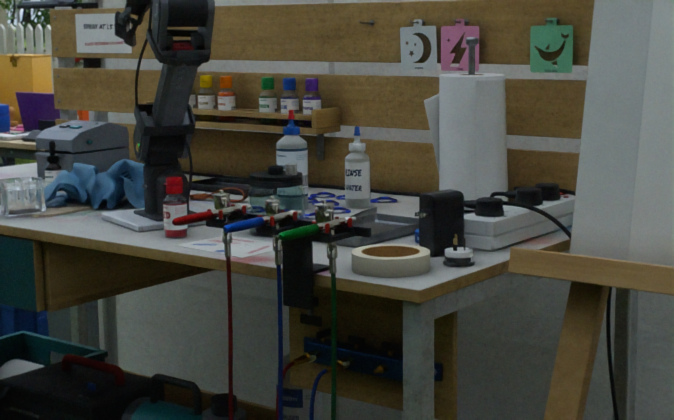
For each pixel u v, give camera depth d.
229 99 2.412
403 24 2.181
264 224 1.485
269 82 2.342
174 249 1.720
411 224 1.876
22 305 1.955
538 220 1.771
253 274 1.614
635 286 1.333
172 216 1.799
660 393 2.193
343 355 1.671
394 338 1.649
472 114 1.932
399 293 1.465
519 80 2.047
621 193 1.414
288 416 2.288
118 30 2.099
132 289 2.083
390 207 2.075
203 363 2.940
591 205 1.437
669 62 1.383
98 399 2.163
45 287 1.943
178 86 1.797
